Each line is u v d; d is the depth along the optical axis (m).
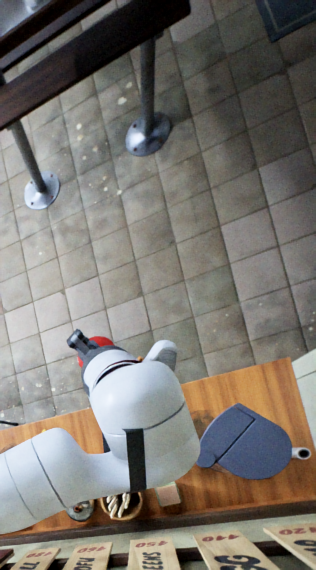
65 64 1.268
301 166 1.501
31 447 0.270
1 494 0.261
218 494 0.811
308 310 1.488
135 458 0.251
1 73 1.339
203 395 0.824
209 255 1.631
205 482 0.821
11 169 2.024
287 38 1.522
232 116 1.601
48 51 1.945
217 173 1.622
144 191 1.743
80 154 1.869
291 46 1.517
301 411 0.753
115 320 1.791
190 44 1.670
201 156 1.650
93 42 1.230
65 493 0.259
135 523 0.795
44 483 0.256
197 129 1.655
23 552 0.803
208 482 0.819
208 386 0.820
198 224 1.650
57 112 1.920
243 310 1.577
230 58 1.606
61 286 1.904
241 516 0.709
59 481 0.255
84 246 1.856
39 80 1.306
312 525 0.499
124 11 1.190
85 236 1.855
